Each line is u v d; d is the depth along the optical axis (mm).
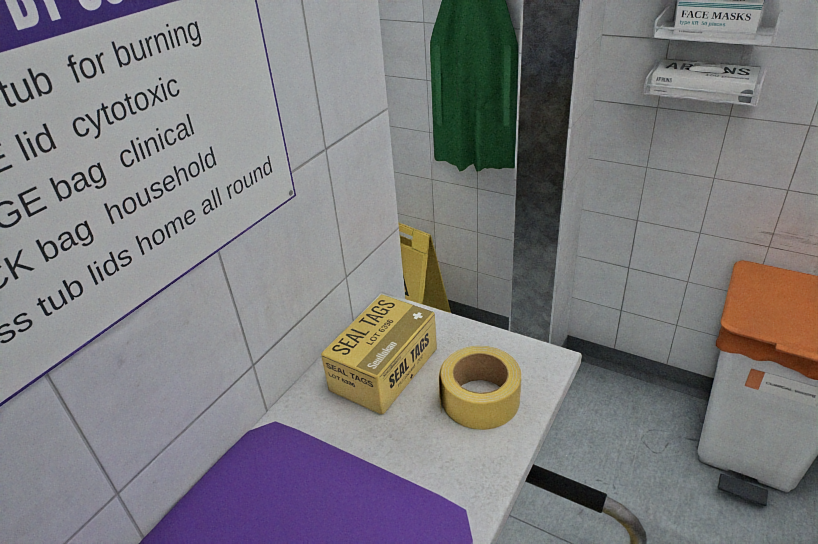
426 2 2011
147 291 564
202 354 652
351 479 662
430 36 2070
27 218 451
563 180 1839
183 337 621
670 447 2122
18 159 435
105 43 470
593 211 2117
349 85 763
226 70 581
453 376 738
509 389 715
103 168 494
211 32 555
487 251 2459
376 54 798
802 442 1783
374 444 722
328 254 815
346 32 732
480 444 711
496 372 774
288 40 648
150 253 556
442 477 678
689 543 1837
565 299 2269
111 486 587
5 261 445
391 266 982
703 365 2230
